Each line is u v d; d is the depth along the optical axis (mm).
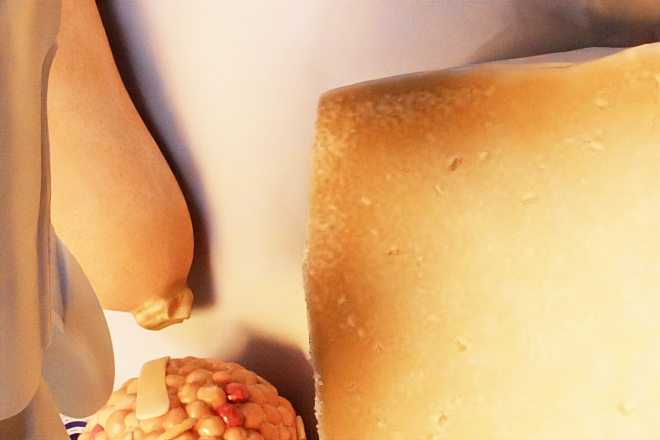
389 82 254
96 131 341
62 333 261
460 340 250
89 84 343
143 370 330
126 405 323
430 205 252
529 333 246
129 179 341
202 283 361
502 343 248
